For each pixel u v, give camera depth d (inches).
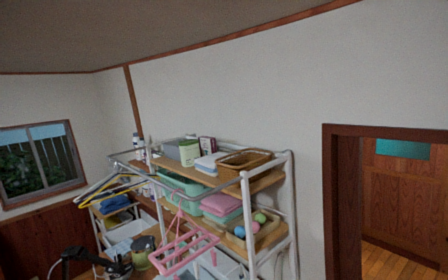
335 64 36.25
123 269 69.00
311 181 44.01
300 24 38.69
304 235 48.36
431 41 28.77
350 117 36.47
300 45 39.42
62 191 118.11
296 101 42.24
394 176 118.49
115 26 35.95
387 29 31.18
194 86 63.02
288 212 46.41
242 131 53.94
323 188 41.92
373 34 32.26
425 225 115.32
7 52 54.91
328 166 40.22
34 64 79.36
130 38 45.22
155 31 40.78
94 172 126.68
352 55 34.43
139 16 31.62
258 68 46.51
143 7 28.21
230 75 52.45
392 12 30.54
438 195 109.11
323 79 37.99
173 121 75.61
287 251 52.54
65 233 122.50
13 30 36.34
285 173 44.77
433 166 107.59
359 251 43.32
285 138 45.81
